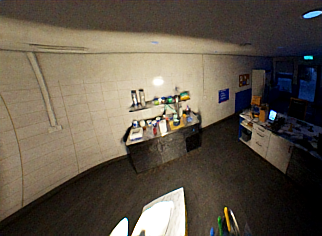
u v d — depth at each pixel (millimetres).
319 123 2477
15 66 1044
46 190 1244
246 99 4047
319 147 970
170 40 1039
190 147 1976
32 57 1069
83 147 1350
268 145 1595
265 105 2140
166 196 702
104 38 727
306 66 3808
